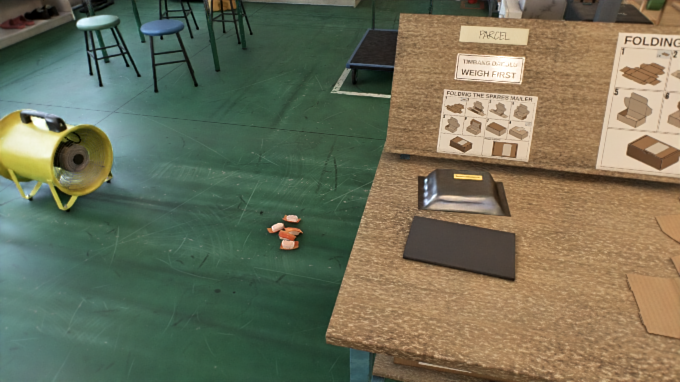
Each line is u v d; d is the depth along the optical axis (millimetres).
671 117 993
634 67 997
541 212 955
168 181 2491
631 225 916
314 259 1982
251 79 3653
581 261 837
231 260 1985
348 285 799
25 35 4617
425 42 1086
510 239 877
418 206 976
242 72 3779
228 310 1763
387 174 1081
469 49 1066
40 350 1631
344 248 2035
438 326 726
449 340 704
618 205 970
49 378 1541
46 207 2319
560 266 828
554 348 689
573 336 706
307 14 5196
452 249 857
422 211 964
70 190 2206
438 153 1093
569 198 992
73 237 2127
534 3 1138
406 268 830
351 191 2387
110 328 1704
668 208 958
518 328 720
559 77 1032
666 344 692
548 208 965
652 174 1013
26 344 1652
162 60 4046
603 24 1001
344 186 2424
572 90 1029
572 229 909
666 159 1004
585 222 926
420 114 1107
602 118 1023
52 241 2107
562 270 819
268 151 2733
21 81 3701
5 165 2239
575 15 1389
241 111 3182
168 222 2205
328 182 2457
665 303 751
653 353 680
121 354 1612
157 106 3272
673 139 997
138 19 4342
